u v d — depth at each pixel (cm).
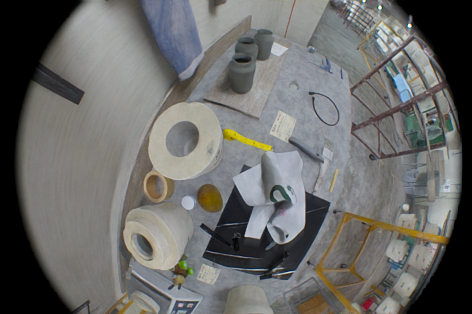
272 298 31.4
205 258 34.1
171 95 31.6
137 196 33.0
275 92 41.2
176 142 30.2
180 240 23.4
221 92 39.4
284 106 40.5
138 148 28.4
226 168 37.9
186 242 27.8
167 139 25.6
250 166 38.0
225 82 39.9
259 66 41.1
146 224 19.8
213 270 33.6
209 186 31.8
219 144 24.1
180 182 37.3
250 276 33.4
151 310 16.4
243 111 38.5
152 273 29.3
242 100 39.0
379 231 105.0
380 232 104.6
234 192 36.9
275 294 31.8
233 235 35.3
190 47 21.2
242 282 33.0
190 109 24.6
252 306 21.1
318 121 40.0
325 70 43.9
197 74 37.5
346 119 40.5
